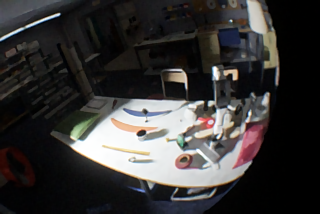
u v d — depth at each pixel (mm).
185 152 790
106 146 1175
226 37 2052
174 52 3653
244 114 684
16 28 3452
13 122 3888
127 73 4654
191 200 686
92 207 1168
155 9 3459
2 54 4168
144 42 3521
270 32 861
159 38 3360
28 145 2833
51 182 1714
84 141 1328
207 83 2526
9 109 4409
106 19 10277
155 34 3374
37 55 5276
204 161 625
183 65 3043
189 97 2461
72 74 3324
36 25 4867
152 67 3776
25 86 4263
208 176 490
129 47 7080
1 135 3593
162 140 999
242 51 2151
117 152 1068
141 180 865
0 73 4132
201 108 1070
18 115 4135
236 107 776
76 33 5684
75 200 1323
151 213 840
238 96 1694
